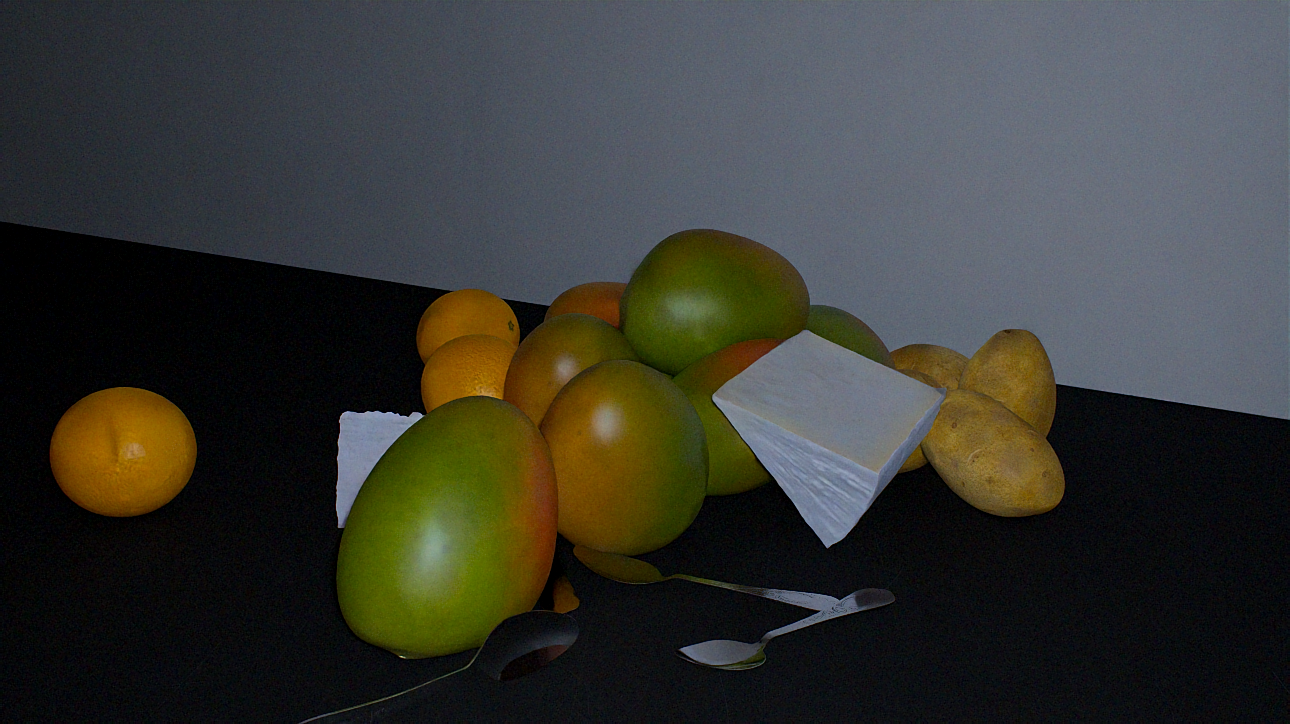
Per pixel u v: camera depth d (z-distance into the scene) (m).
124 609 0.619
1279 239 0.879
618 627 0.596
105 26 1.655
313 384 1.016
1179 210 0.914
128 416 0.704
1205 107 0.889
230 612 0.615
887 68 1.024
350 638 0.587
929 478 0.791
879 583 0.641
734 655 0.562
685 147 1.156
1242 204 0.888
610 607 0.617
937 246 1.031
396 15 1.338
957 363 0.860
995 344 0.757
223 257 1.603
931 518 0.726
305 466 0.822
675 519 0.655
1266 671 0.551
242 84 1.513
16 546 0.696
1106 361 0.969
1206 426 0.891
